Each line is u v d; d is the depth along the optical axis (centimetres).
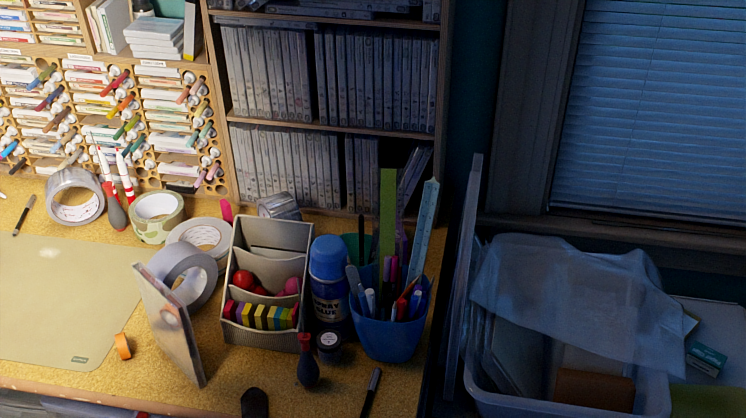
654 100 131.6
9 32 133.2
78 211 145.1
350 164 135.1
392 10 114.1
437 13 112.5
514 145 140.8
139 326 121.8
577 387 111.1
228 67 127.0
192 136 136.2
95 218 143.8
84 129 143.5
